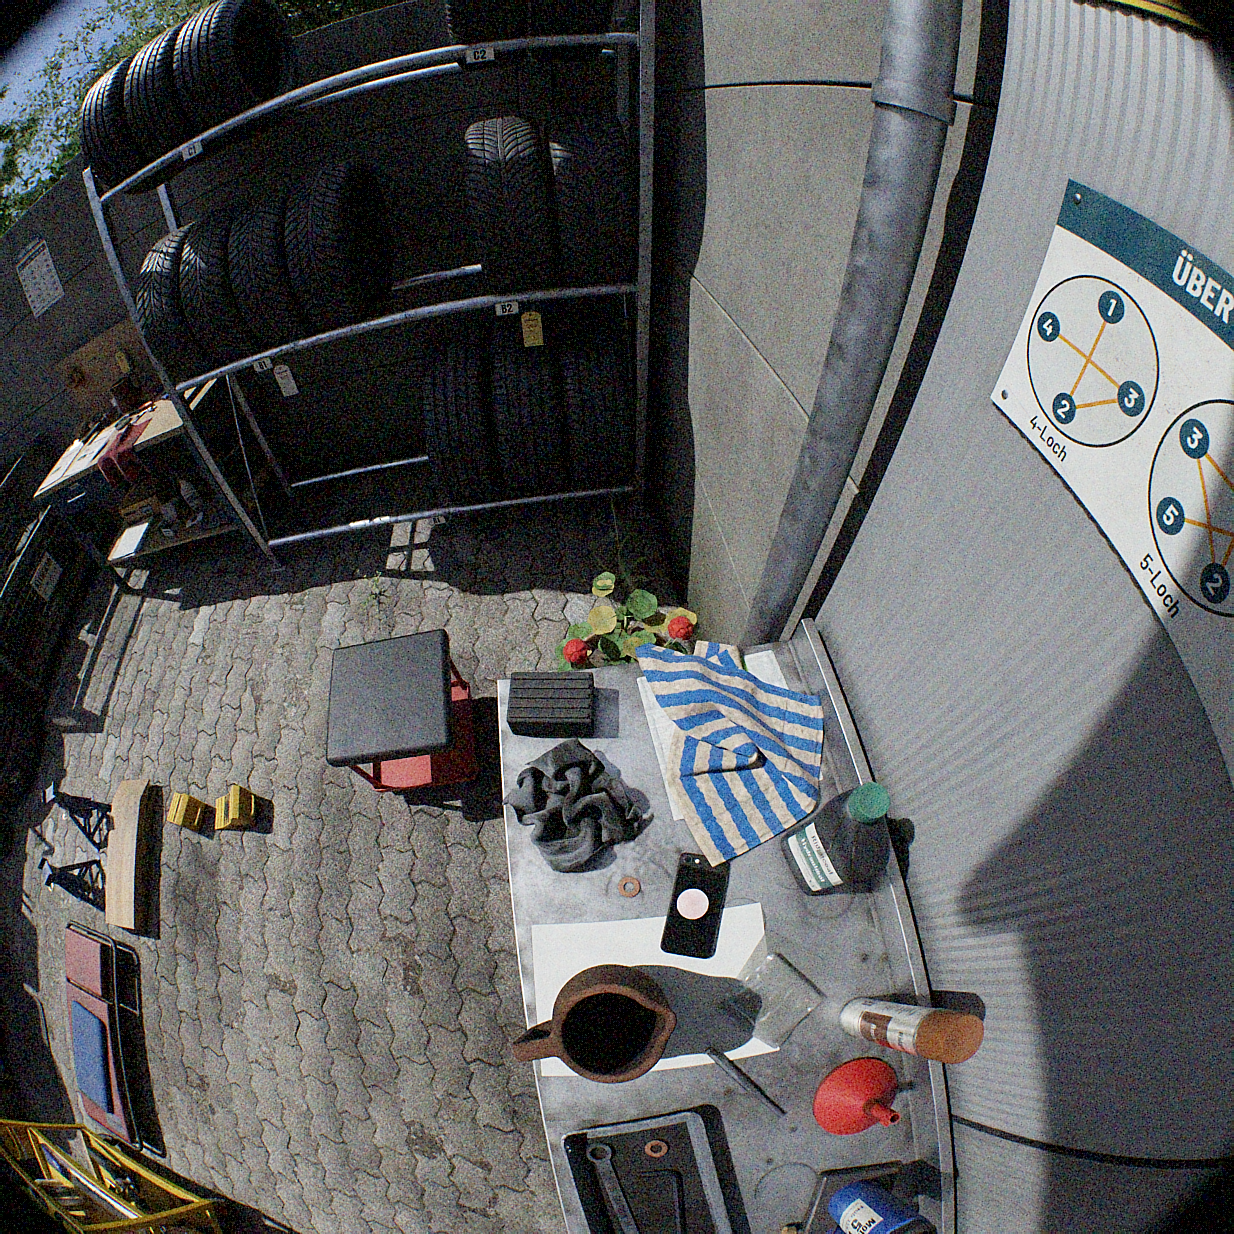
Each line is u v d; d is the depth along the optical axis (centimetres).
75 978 76.5
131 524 195.3
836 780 67.7
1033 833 34.0
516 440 163.1
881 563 59.2
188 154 63.8
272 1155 67.5
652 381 195.8
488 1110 92.2
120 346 139.1
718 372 116.6
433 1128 86.5
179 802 134.4
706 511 148.1
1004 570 37.9
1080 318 22.3
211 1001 98.3
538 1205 72.2
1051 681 32.8
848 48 32.2
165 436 137.5
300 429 218.4
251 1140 68.9
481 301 132.3
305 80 88.1
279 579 201.5
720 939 55.6
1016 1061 27.4
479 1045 104.5
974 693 43.6
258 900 123.1
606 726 73.6
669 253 136.4
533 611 189.9
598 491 204.2
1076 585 29.4
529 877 60.8
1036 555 33.7
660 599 192.6
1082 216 17.7
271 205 91.3
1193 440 15.9
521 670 175.5
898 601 56.2
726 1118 40.9
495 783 152.1
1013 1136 22.4
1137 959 18.2
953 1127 32.2
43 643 160.8
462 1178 76.4
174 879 121.5
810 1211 28.9
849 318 42.5
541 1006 50.7
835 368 47.7
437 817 145.1
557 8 60.2
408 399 220.9
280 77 71.7
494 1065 101.2
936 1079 36.2
